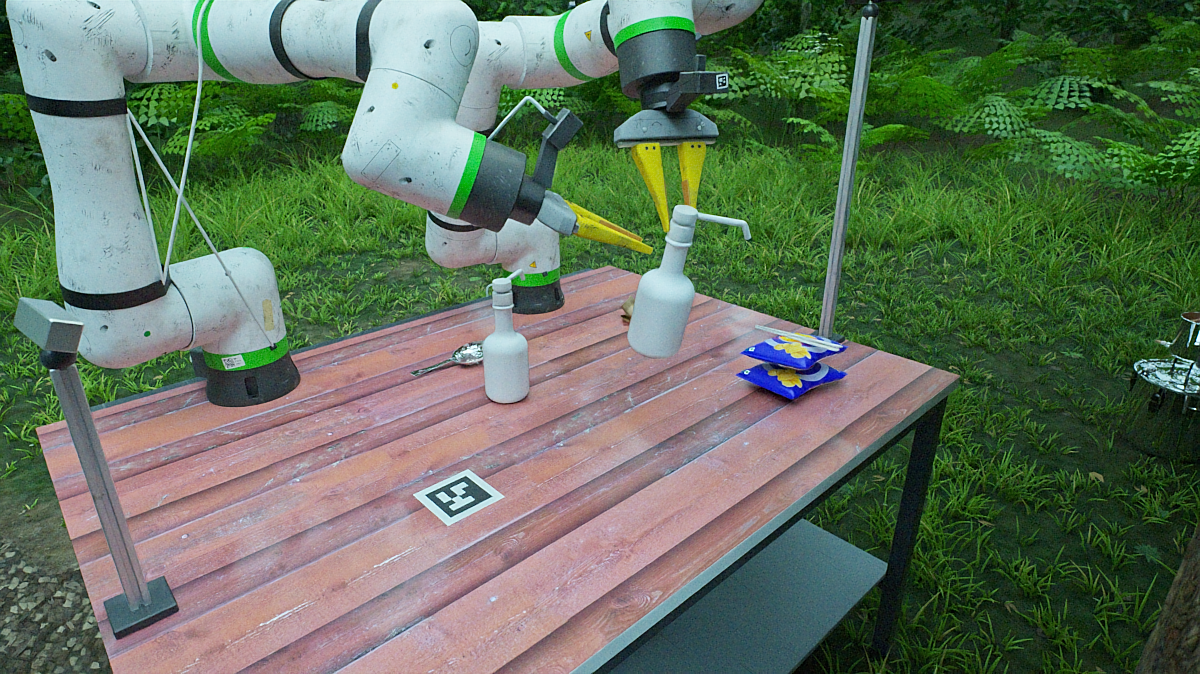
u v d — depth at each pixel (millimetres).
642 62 832
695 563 816
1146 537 1903
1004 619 1632
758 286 3884
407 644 708
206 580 794
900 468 2213
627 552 835
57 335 592
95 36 827
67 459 1028
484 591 776
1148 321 3316
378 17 760
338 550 840
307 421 1129
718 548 841
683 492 946
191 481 975
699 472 990
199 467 1007
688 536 861
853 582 1434
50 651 1560
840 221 1318
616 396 1205
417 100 737
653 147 856
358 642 710
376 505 922
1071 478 2149
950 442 2340
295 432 1097
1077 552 1847
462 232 1397
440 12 743
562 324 1516
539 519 893
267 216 4998
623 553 833
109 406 1185
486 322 1529
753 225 4777
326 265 4290
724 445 1056
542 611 748
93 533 871
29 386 2777
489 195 771
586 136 9023
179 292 1051
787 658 1257
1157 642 486
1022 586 1694
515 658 691
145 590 738
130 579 729
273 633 722
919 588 1727
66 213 899
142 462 1020
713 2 885
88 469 669
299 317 3456
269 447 1056
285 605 758
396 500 932
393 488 957
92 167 881
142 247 962
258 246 4449
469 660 689
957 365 2918
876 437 1076
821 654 1542
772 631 1315
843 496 2029
